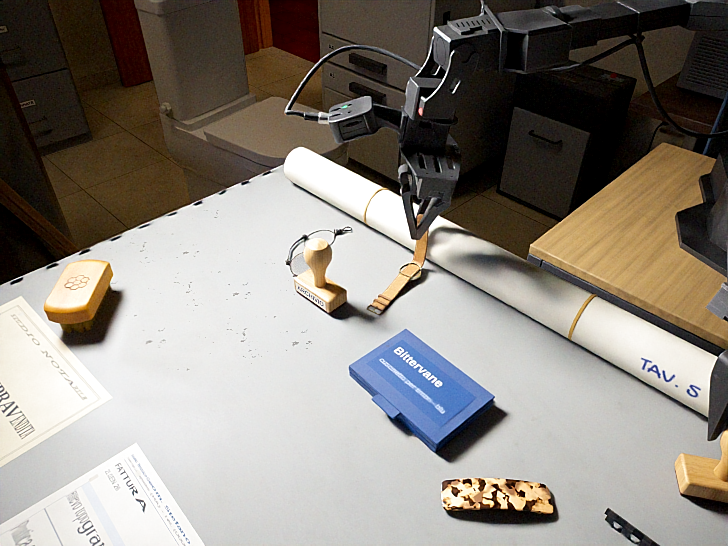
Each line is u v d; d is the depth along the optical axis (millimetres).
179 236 772
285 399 566
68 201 2451
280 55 3808
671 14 585
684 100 1483
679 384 542
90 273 652
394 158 2366
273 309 664
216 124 1994
